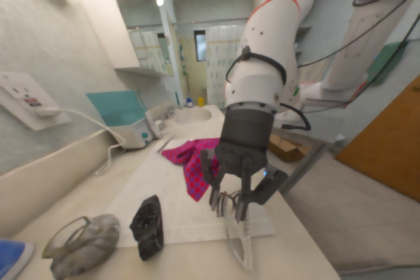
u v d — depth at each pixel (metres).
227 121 0.129
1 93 0.160
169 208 0.177
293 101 0.194
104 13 0.299
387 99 0.954
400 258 0.545
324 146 0.368
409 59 0.830
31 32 0.198
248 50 0.108
